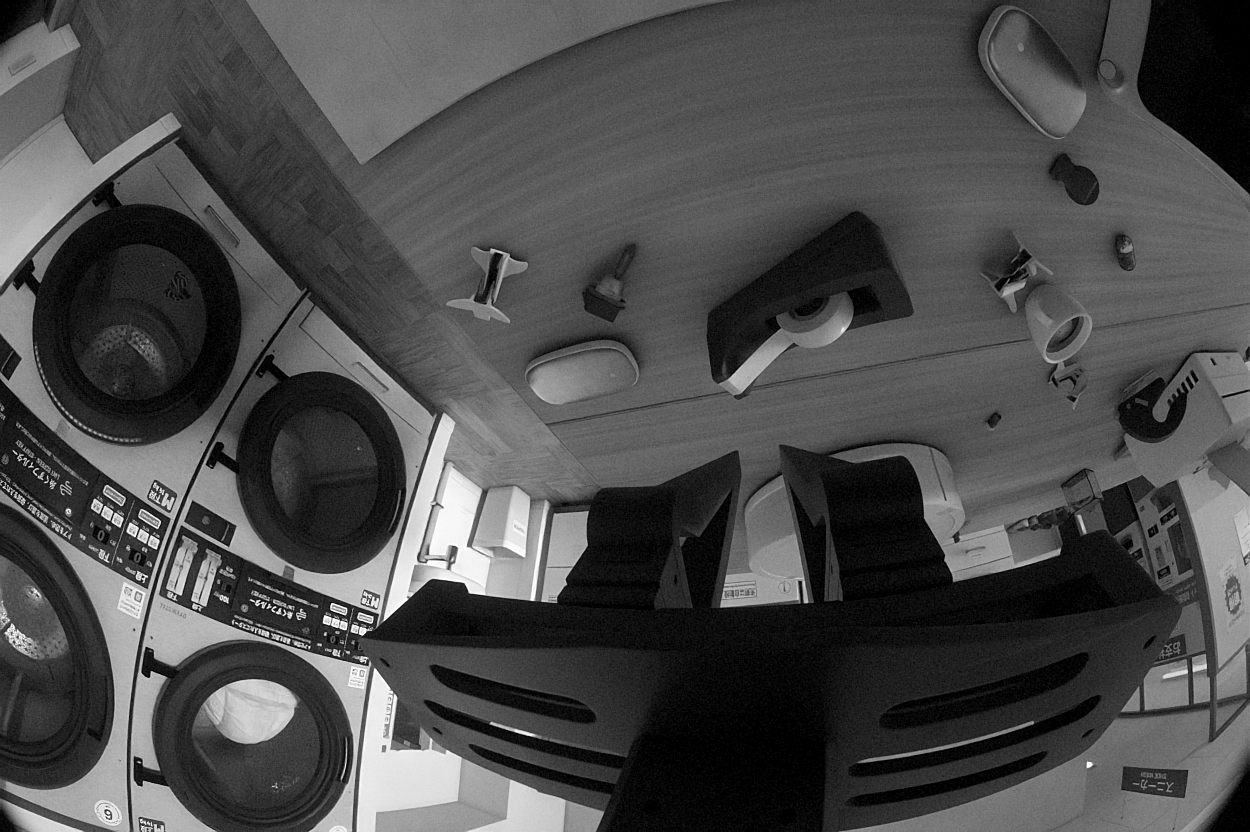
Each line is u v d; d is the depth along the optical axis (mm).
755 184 229
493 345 371
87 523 399
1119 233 151
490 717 59
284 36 119
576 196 248
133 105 421
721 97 184
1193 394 187
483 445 2073
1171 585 889
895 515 64
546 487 2428
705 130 203
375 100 173
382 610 1309
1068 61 69
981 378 343
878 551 58
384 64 154
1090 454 448
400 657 62
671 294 312
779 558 560
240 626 762
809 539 106
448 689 60
